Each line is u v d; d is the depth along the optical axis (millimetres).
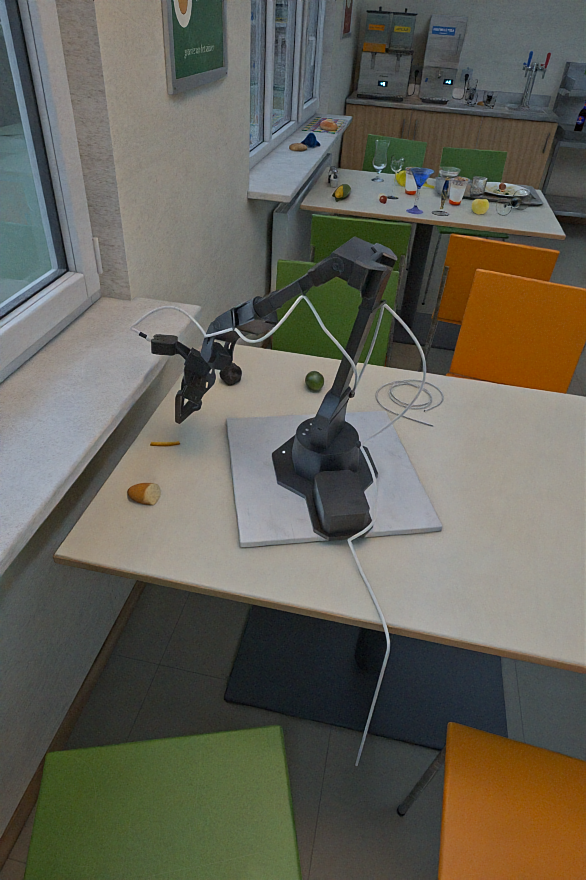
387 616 903
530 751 1022
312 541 1016
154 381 1624
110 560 961
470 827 922
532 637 887
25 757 1255
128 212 1303
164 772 962
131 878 845
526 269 2158
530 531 1068
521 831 922
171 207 1538
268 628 1699
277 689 1551
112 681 1562
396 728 1485
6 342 1037
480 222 2609
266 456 1178
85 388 1079
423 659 1646
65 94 1086
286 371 1477
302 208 2693
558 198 5049
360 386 1439
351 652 1652
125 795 931
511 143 4457
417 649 1671
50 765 961
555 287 1825
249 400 1362
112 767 964
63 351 1183
